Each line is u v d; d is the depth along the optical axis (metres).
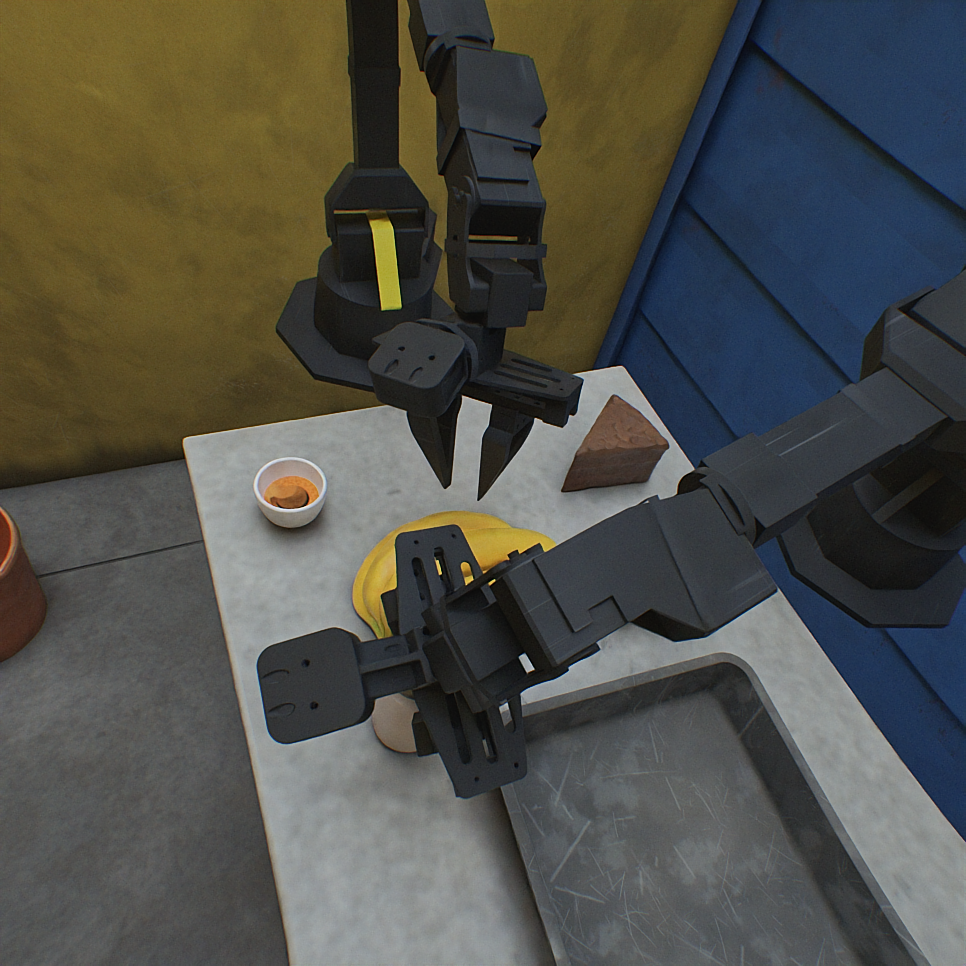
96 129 1.098
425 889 0.493
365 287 0.742
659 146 1.520
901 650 1.376
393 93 0.644
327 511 0.664
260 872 1.226
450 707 0.398
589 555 0.302
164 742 1.321
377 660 0.349
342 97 1.187
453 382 0.411
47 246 1.201
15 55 1.019
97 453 1.587
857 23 1.196
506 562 0.307
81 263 1.241
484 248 0.420
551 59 1.277
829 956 0.516
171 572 1.525
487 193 0.414
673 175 1.576
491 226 0.437
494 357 0.480
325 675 0.331
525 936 0.488
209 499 0.649
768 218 1.422
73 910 1.163
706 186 1.558
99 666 1.382
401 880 0.494
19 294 1.247
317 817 0.507
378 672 0.346
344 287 0.736
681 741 0.588
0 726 1.295
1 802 1.231
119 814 1.242
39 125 1.076
